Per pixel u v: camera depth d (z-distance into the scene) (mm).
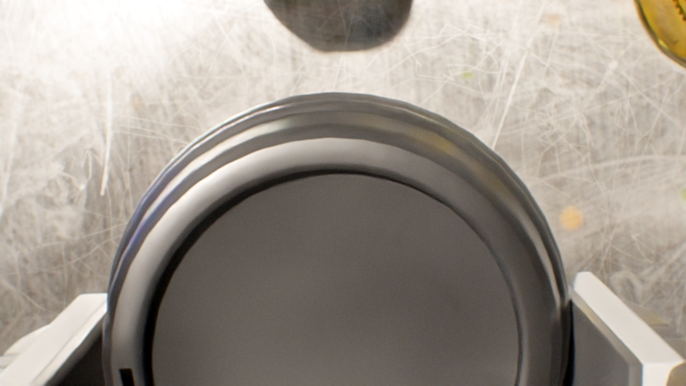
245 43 196
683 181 199
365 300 95
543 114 197
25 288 203
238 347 95
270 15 195
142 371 92
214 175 91
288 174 91
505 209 93
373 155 91
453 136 100
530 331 94
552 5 194
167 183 100
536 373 94
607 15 194
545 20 194
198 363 95
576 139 198
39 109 198
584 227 200
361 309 95
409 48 195
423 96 197
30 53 196
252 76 197
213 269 94
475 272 95
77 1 195
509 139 198
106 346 93
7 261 203
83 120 198
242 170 91
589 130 197
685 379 79
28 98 198
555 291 97
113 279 102
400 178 92
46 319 204
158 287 93
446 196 92
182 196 91
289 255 94
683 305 202
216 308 94
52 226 201
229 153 91
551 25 195
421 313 95
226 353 95
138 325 92
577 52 195
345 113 98
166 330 94
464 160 95
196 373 95
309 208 93
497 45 195
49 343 98
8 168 200
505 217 93
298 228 94
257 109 102
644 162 198
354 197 94
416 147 92
